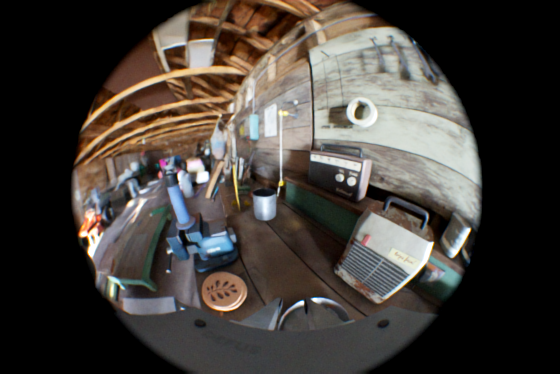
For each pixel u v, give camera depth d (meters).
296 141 0.675
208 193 2.688
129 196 2.340
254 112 1.091
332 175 0.410
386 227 0.149
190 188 2.768
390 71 0.120
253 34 0.404
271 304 0.095
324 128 0.485
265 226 0.477
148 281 0.449
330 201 0.405
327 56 0.277
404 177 0.239
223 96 1.888
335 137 0.451
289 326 0.135
